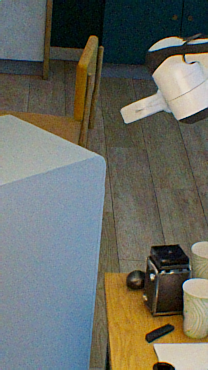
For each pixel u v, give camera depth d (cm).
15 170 270.7
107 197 472.7
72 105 580.1
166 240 438.2
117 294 242.3
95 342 362.8
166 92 217.5
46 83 611.0
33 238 277.4
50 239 282.5
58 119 423.5
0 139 289.3
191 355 220.0
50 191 275.8
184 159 521.1
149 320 232.9
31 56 612.9
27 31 606.8
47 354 298.7
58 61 651.1
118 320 231.9
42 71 622.4
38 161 277.3
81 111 382.9
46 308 291.3
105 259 418.6
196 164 516.4
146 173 501.3
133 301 240.0
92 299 304.9
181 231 447.1
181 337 227.6
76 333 305.0
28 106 573.3
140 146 532.3
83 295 301.2
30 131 296.6
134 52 619.0
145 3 607.3
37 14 602.9
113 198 472.3
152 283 232.8
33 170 271.6
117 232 441.4
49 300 291.0
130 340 224.9
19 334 286.9
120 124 559.0
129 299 240.6
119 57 619.9
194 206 471.3
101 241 432.6
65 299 296.0
